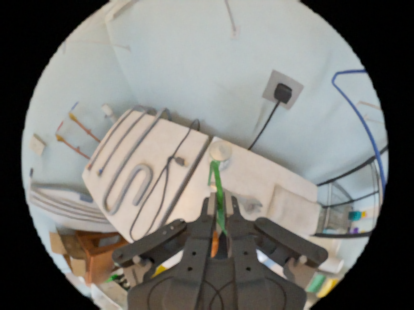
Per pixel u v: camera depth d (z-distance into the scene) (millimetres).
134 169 351
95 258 236
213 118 528
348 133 140
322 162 334
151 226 283
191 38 201
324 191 467
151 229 284
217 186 104
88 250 244
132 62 340
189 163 386
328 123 198
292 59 138
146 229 282
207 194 336
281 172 362
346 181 251
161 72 376
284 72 187
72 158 313
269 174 360
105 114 467
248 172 366
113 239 761
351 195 244
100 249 359
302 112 252
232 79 301
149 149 413
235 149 408
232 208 78
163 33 188
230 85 327
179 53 268
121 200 312
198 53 252
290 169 539
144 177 362
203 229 58
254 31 122
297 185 333
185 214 308
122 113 597
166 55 285
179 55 276
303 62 122
